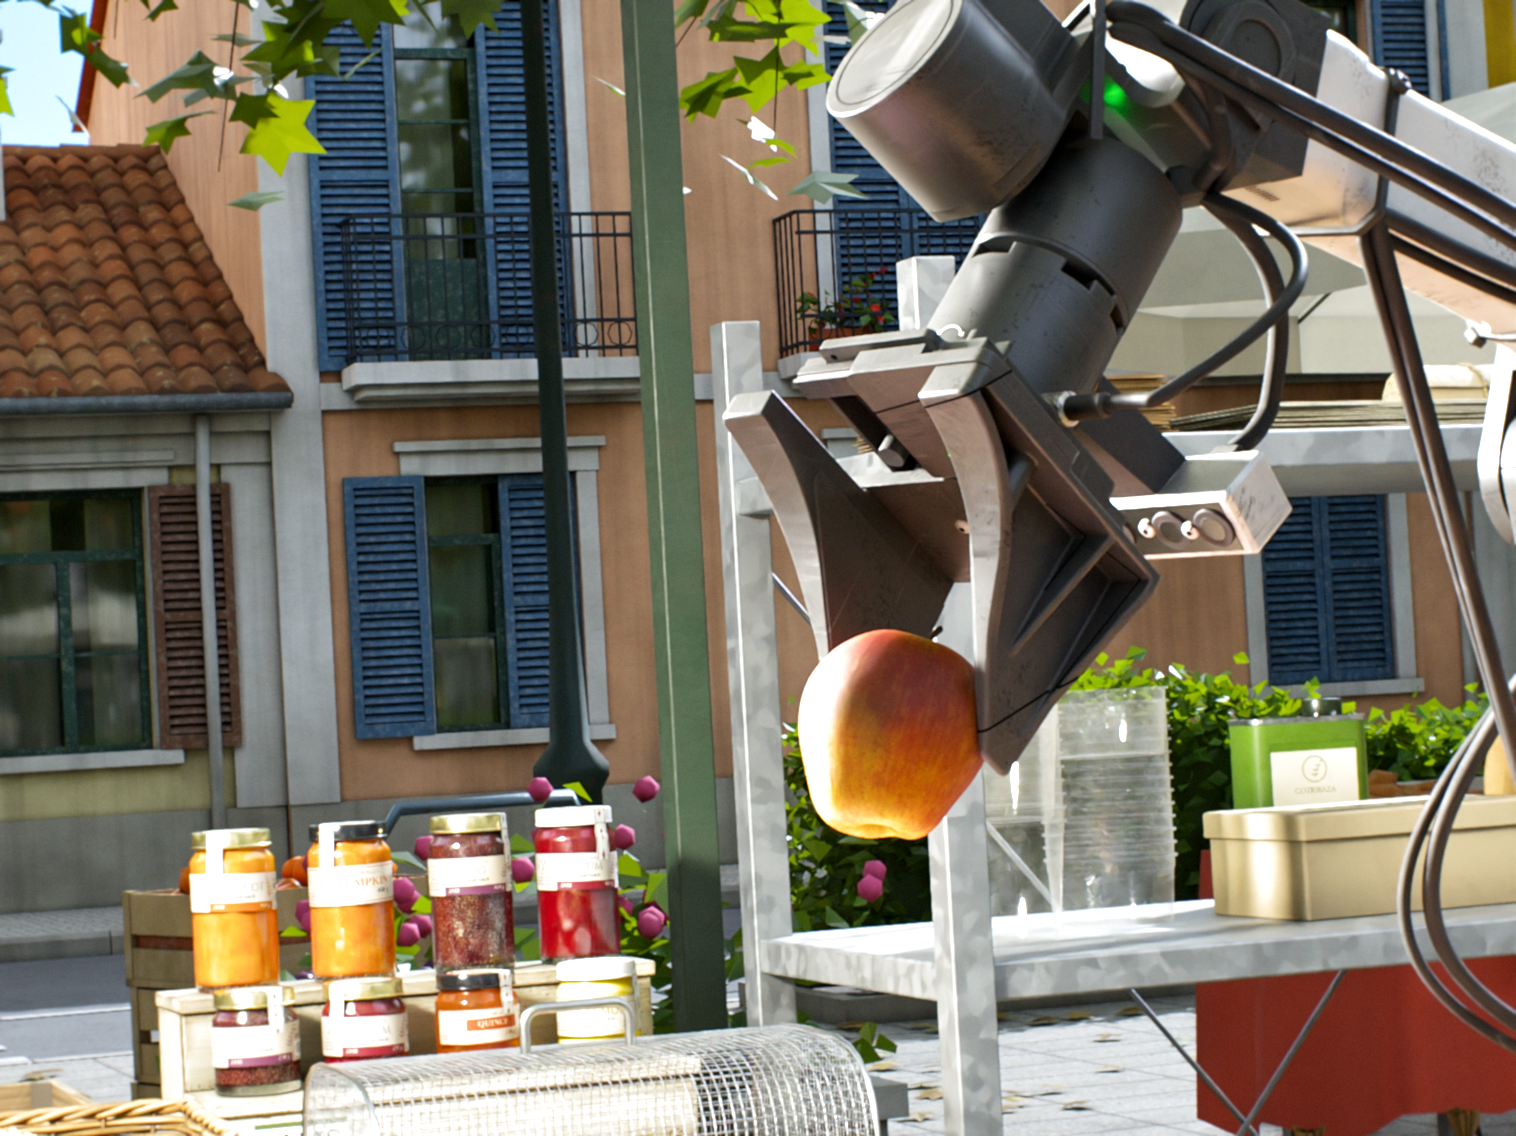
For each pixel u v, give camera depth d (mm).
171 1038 2889
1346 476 2956
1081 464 1089
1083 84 1118
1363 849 2919
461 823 2954
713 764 3177
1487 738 1310
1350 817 2911
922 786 1055
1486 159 1226
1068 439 1057
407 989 2907
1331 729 3161
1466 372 3174
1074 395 1081
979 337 1062
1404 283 1252
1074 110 1125
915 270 2660
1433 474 1217
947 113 1089
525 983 2943
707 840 3171
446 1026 2847
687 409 3185
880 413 1086
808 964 2934
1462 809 2955
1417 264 1223
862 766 1053
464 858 2951
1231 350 1066
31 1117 2541
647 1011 2984
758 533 3059
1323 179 1170
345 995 2809
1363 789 3168
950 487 1103
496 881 2959
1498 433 1307
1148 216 1127
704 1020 3161
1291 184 1172
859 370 1073
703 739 3174
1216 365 1063
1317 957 2755
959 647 2656
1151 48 1109
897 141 1097
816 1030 2603
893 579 1130
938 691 1057
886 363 1066
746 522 3055
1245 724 3152
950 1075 2654
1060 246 1110
